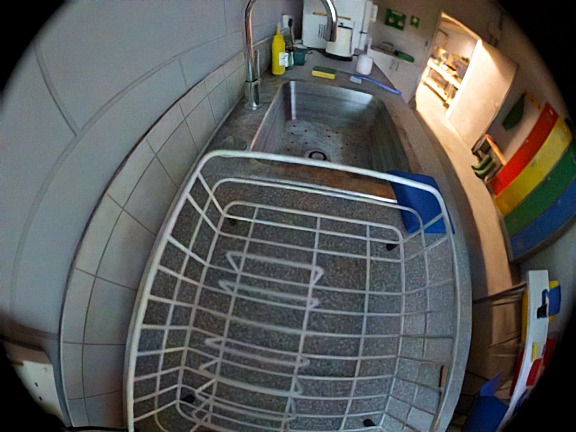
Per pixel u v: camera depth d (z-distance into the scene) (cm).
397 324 21.7
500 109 116.2
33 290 5.4
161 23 13.6
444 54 418.7
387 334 21.1
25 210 5.2
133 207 21.7
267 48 60.9
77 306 11.2
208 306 23.6
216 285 25.1
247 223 29.9
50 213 8.7
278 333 22.0
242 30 27.2
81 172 12.4
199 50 25.6
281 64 57.8
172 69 21.6
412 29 133.9
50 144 7.1
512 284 89.9
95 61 8.1
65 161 9.8
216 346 13.1
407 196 30.5
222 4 23.0
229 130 41.6
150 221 26.0
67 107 7.7
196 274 25.7
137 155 20.5
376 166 57.0
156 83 19.8
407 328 21.1
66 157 9.8
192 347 20.5
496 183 136.8
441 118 236.9
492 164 137.7
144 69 16.2
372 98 55.8
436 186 33.4
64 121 8.0
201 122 34.9
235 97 47.6
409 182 18.4
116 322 17.6
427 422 10.8
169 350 15.0
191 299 23.9
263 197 32.3
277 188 33.2
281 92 56.7
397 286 24.5
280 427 14.7
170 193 30.3
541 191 53.4
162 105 23.1
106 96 12.4
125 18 7.5
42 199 7.5
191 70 26.4
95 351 12.0
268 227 29.5
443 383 14.4
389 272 25.7
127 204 20.4
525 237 80.5
